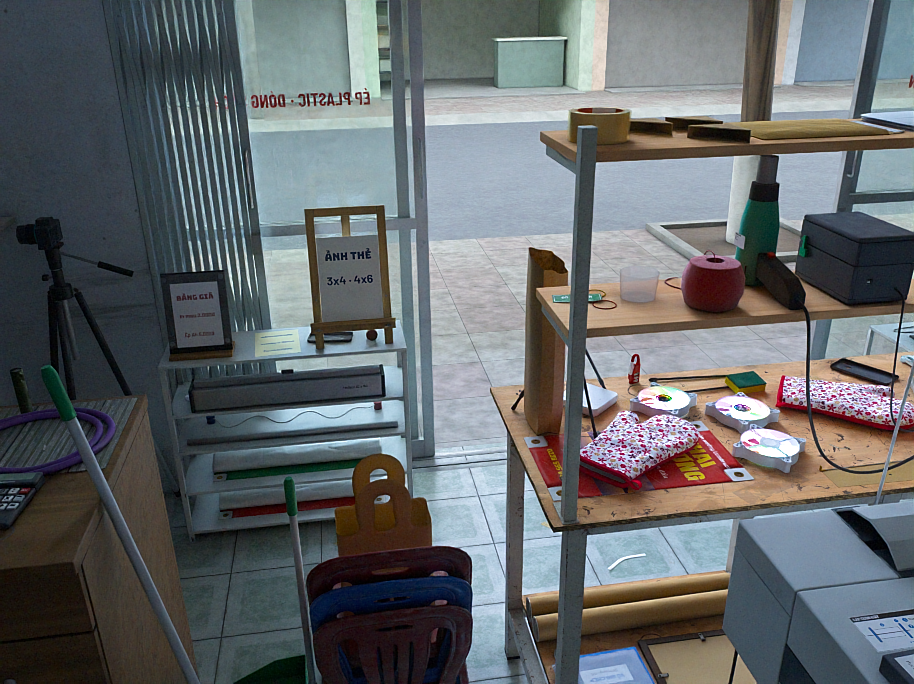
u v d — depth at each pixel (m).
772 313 1.426
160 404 2.969
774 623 1.210
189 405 2.699
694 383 2.030
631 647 2.023
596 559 2.723
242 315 2.881
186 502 2.765
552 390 1.745
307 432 2.777
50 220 2.494
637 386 2.019
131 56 2.489
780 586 1.184
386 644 1.638
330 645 1.624
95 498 1.506
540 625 2.078
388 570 1.799
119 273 2.599
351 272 2.624
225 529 2.833
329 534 2.872
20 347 2.801
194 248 2.758
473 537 2.844
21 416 1.780
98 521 1.481
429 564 1.566
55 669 1.435
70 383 2.604
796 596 1.143
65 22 2.430
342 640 1.615
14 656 1.410
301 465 2.903
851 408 1.821
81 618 1.401
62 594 1.375
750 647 1.292
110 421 1.747
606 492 1.587
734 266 1.410
